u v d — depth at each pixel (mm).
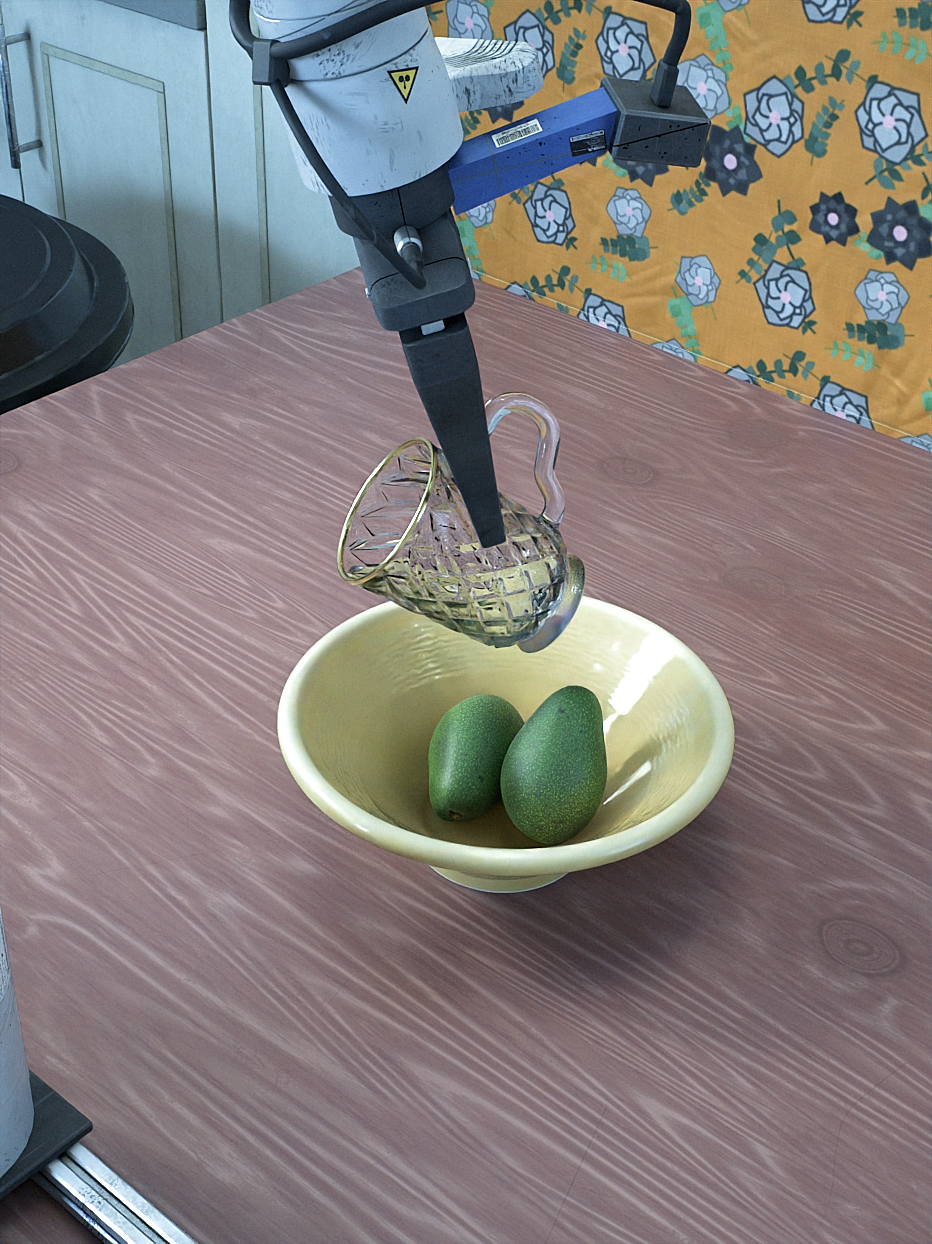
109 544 1268
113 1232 776
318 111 740
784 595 1235
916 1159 840
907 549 1289
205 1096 860
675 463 1385
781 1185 826
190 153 1959
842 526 1313
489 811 1019
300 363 1511
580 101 796
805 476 1373
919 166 1313
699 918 970
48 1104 821
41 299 1624
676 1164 834
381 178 755
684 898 982
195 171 1967
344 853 1006
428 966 935
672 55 772
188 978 924
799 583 1248
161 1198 811
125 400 1448
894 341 1391
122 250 2115
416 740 1034
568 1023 905
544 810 952
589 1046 892
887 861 1012
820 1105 865
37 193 2177
